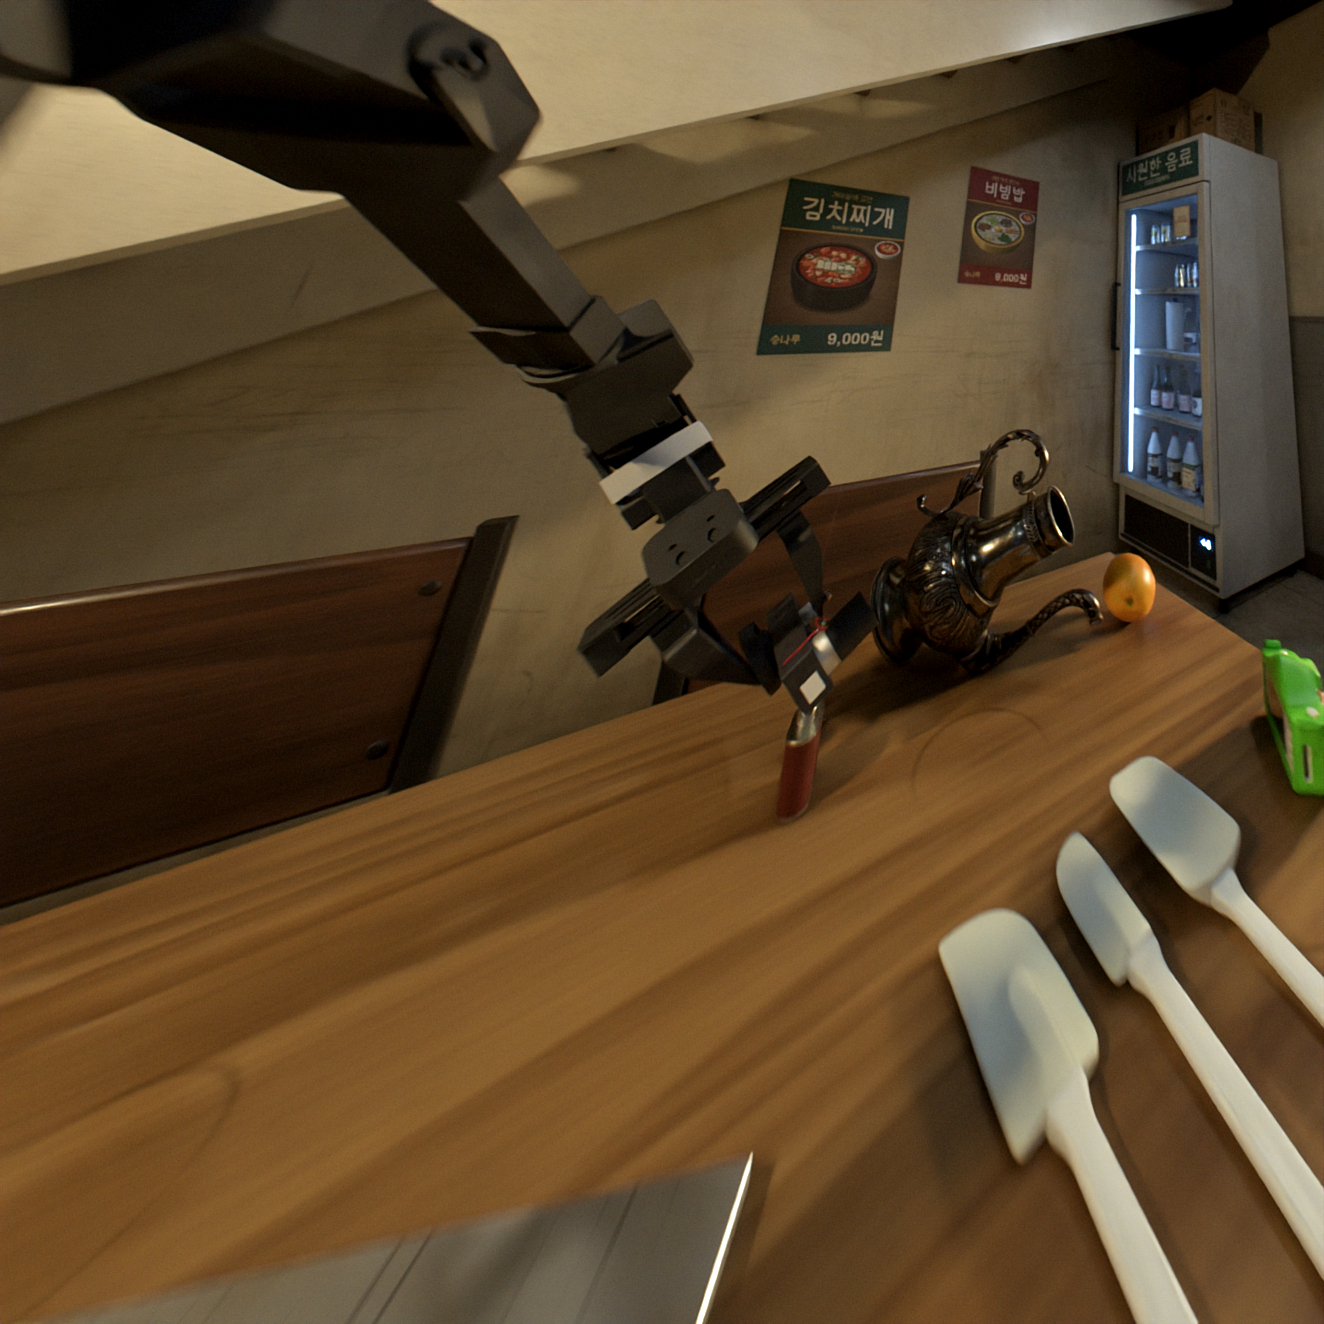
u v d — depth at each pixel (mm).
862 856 314
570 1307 166
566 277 263
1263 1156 201
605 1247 177
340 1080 218
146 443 936
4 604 336
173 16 126
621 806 341
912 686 458
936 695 448
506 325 259
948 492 691
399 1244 176
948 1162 202
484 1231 179
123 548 905
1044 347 2202
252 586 384
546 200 1294
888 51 1100
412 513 1104
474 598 440
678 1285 170
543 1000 245
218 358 996
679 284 1462
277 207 587
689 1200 186
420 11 169
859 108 1845
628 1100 215
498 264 232
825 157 1739
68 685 340
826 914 283
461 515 1144
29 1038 228
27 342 867
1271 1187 195
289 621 390
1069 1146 202
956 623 453
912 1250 183
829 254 1726
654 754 381
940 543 485
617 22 816
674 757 379
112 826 339
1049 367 2199
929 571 464
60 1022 233
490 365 1212
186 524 945
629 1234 179
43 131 511
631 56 819
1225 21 2803
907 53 1128
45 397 868
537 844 315
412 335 1148
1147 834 318
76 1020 234
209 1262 176
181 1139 202
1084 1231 188
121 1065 220
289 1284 168
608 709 1227
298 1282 169
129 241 528
